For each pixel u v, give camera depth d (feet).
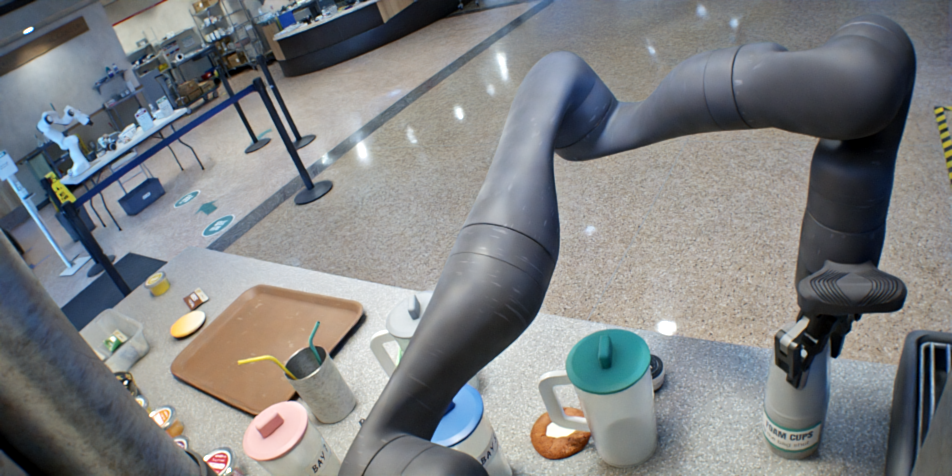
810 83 1.097
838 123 1.083
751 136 9.732
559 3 24.127
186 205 17.488
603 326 2.968
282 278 4.599
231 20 39.768
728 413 2.249
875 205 1.201
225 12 39.576
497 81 17.109
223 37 41.619
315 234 12.248
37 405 0.860
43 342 0.880
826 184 1.249
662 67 13.897
